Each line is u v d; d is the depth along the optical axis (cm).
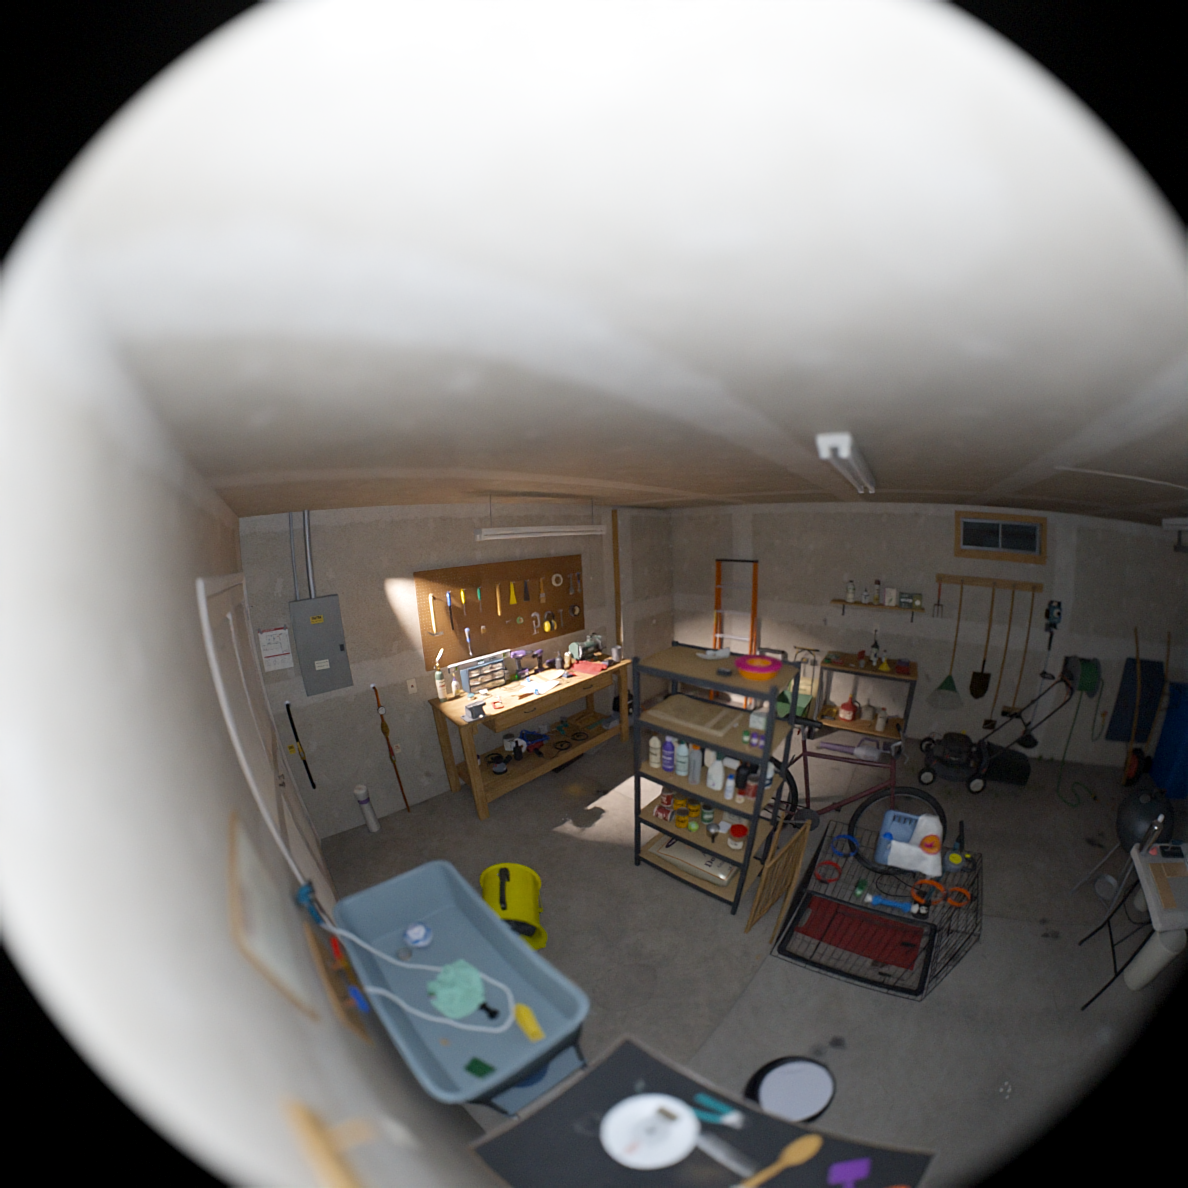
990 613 246.1
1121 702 131.1
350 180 14.6
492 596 322.6
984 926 95.8
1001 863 130.0
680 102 11.6
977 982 66.4
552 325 49.9
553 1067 77.0
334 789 227.0
